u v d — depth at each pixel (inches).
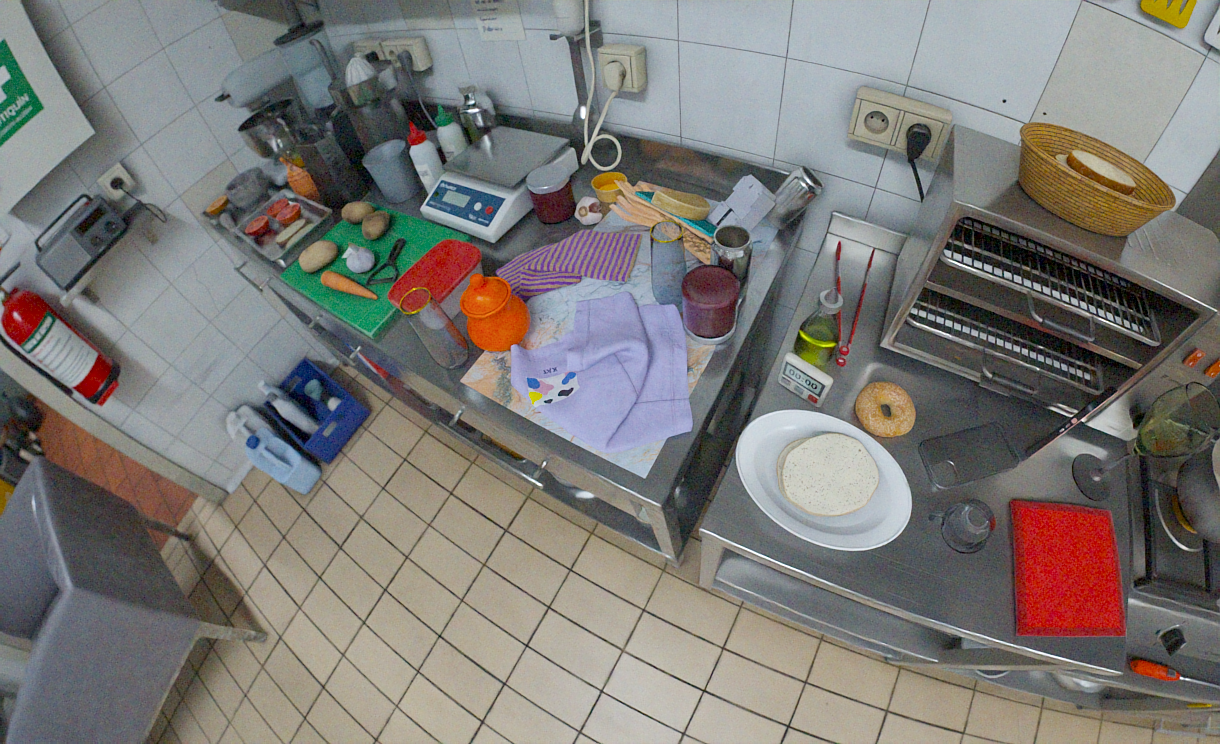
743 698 39.53
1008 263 22.24
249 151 42.27
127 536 28.97
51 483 21.99
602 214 35.12
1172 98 16.56
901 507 19.92
